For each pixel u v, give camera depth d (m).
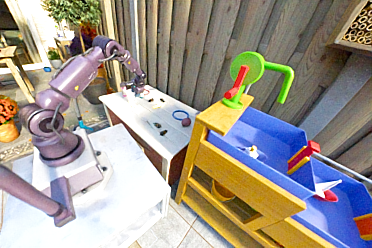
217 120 0.381
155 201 0.445
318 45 0.478
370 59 0.376
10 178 0.135
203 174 0.902
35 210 0.342
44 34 2.546
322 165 0.495
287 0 0.480
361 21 0.317
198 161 0.472
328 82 0.512
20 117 0.249
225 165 0.386
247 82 0.401
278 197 0.303
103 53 0.363
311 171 0.318
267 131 0.609
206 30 0.776
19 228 0.294
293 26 0.507
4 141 0.978
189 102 1.140
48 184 0.284
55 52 2.713
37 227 0.309
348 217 0.374
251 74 0.384
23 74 1.676
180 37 0.921
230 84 0.824
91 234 0.330
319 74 0.514
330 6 0.410
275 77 0.640
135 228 0.601
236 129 0.615
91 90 1.602
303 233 0.289
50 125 0.270
